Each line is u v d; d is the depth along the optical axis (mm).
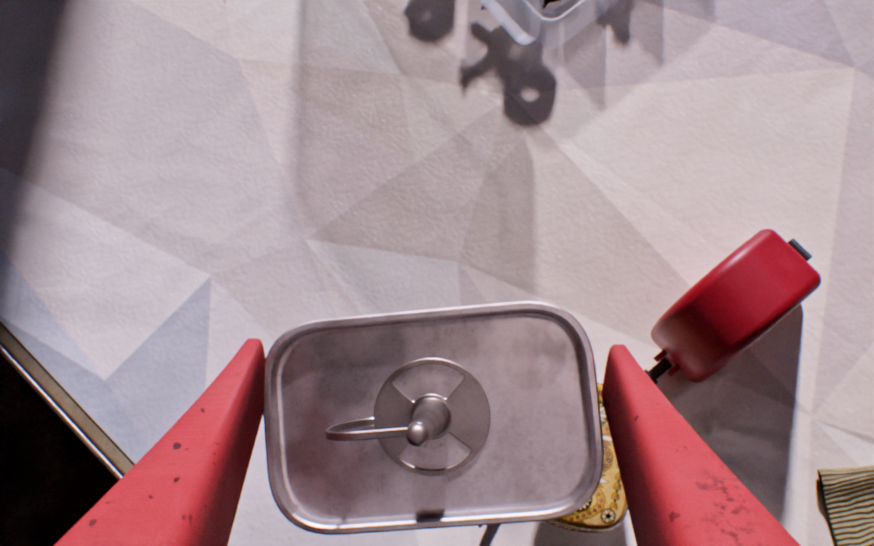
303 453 175
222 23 448
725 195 380
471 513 170
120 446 395
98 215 430
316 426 175
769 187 378
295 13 442
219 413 147
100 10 463
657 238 380
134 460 393
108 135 441
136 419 398
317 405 176
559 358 172
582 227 387
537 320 173
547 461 171
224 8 450
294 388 176
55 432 1434
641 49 405
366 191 409
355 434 147
